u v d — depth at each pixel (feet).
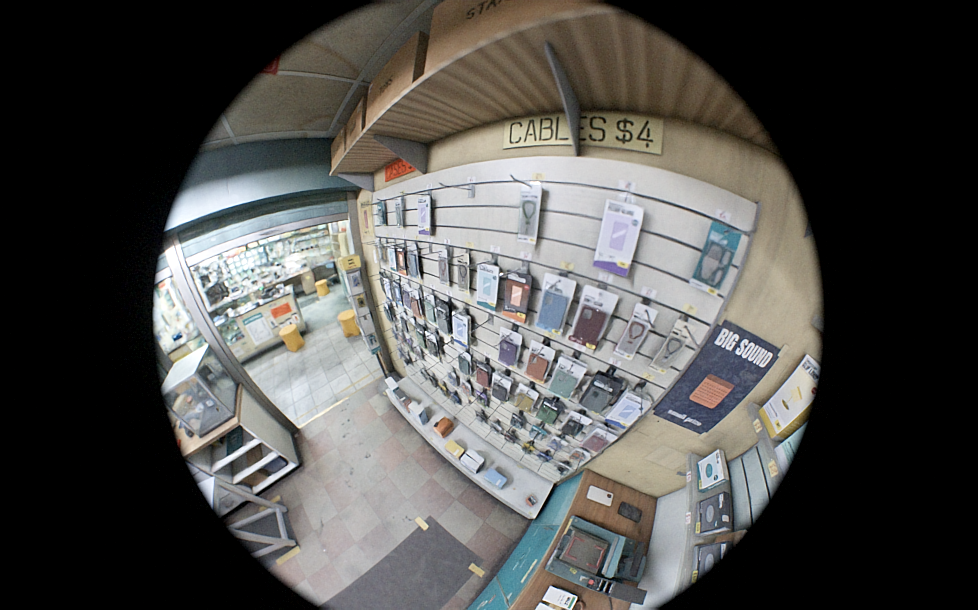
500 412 3.415
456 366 3.689
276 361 6.563
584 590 0.804
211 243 1.304
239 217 1.718
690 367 1.186
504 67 0.593
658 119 0.626
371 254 4.535
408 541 2.491
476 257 2.275
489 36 0.380
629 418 1.581
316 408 5.210
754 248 0.540
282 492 2.264
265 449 2.468
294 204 2.760
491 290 2.177
